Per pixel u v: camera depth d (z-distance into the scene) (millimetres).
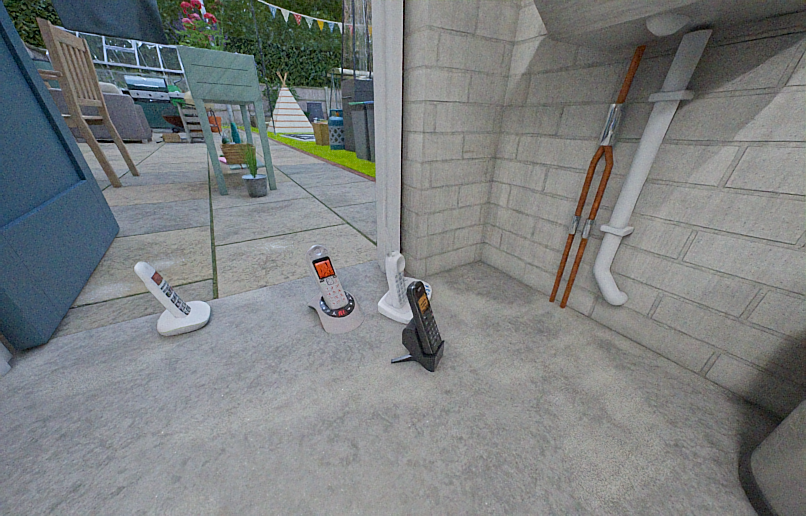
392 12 668
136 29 3214
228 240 1251
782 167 481
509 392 574
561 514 402
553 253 840
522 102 819
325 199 1872
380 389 577
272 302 839
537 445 482
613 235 652
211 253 1135
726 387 593
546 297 882
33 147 902
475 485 428
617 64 622
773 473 407
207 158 3506
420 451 470
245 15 10919
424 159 798
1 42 933
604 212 701
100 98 2175
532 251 900
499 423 515
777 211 493
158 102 6982
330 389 575
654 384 599
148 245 1188
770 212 499
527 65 784
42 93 1038
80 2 2995
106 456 466
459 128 818
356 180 2427
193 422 511
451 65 730
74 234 927
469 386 586
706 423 529
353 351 670
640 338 696
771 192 494
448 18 680
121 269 1005
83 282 893
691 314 608
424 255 942
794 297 500
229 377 598
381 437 490
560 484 433
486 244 1063
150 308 807
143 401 549
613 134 623
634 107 612
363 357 653
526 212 887
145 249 1153
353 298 788
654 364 647
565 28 504
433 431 501
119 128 4604
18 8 8599
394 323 763
